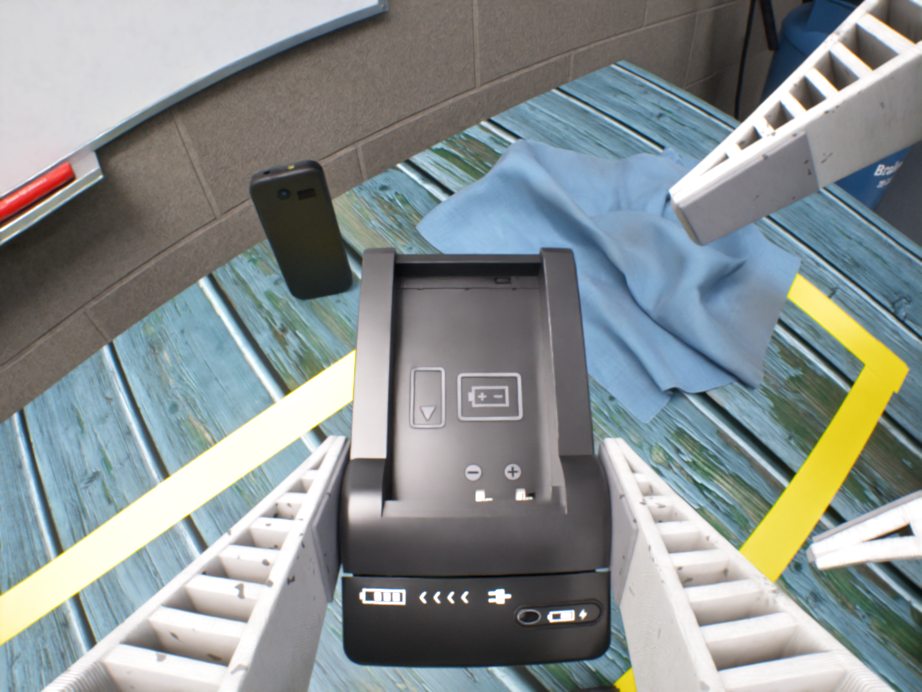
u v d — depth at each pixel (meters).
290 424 0.403
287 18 0.507
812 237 0.499
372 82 0.652
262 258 0.504
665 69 1.052
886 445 0.364
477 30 0.697
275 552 0.081
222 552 0.080
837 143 0.095
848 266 0.476
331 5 0.529
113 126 0.453
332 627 0.317
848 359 0.414
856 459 0.360
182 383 0.426
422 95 0.718
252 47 0.504
